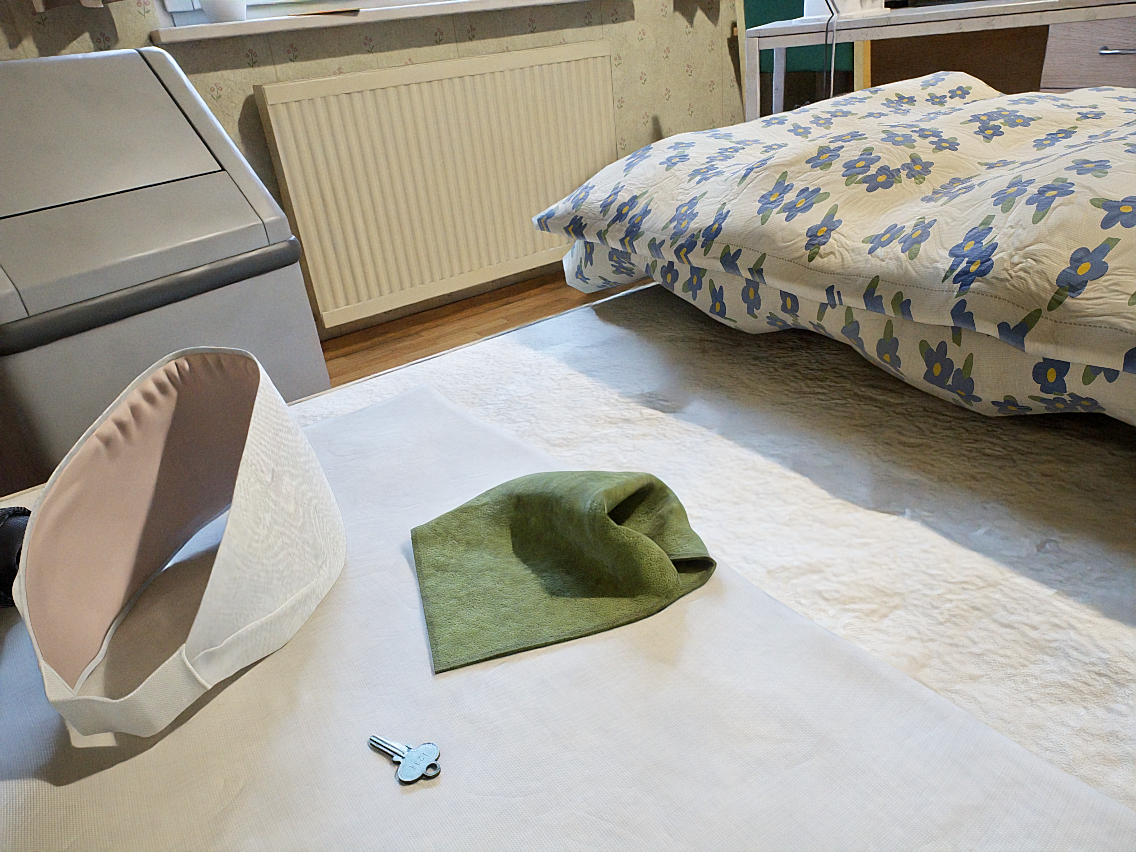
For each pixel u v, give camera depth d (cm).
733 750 35.8
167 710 38.8
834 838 31.6
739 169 75.5
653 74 271.4
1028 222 50.8
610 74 247.9
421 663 42.7
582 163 252.5
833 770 34.3
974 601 43.4
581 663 41.6
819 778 34.1
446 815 34.3
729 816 32.9
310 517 46.9
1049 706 36.9
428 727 38.8
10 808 36.9
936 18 155.8
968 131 69.9
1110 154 55.2
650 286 98.8
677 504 50.4
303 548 45.6
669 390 71.7
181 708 39.5
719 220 68.8
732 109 296.9
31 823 36.1
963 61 272.3
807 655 40.3
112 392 84.1
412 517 55.8
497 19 233.4
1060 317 47.1
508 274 249.9
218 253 89.6
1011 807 31.9
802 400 67.3
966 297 50.4
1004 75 263.2
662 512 50.4
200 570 52.6
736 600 44.5
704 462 59.5
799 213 63.7
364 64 215.9
